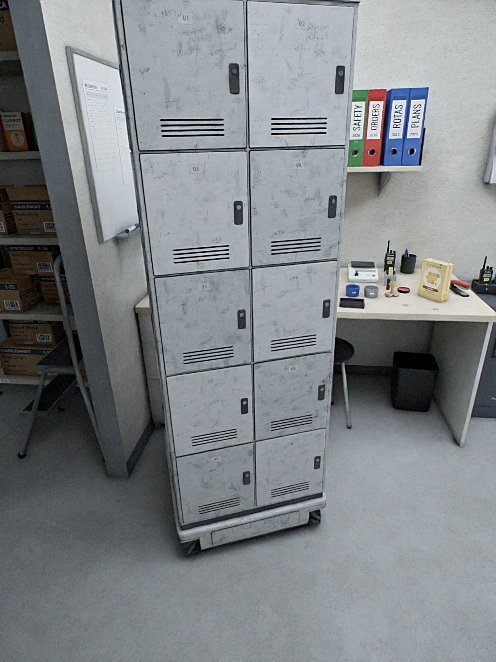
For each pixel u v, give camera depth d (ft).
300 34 3.137
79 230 4.818
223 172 3.382
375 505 5.794
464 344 6.767
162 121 3.122
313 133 3.448
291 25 3.098
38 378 8.331
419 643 4.200
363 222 7.712
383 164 6.421
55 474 6.475
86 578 4.908
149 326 6.529
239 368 4.158
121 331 5.951
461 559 5.026
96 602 4.647
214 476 4.626
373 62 6.678
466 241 7.635
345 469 6.439
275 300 3.965
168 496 6.022
